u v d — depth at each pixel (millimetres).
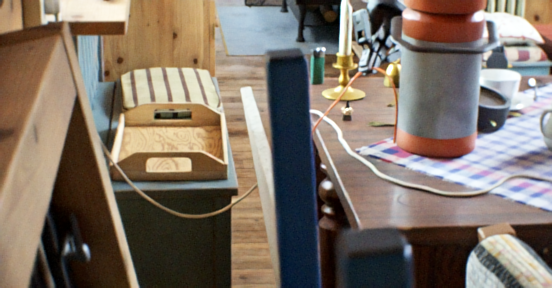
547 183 1685
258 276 3068
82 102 970
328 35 5966
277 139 659
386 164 1759
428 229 1516
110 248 1014
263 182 1577
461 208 1583
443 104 1759
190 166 2574
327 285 2315
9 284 553
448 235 1522
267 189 1452
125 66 3393
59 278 965
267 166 1506
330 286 2313
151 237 2497
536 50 4044
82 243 1003
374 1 1915
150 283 2533
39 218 669
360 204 1592
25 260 603
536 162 1778
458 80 1749
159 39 3377
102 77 3299
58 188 990
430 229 1517
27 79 811
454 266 1584
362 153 1810
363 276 382
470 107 1779
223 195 2471
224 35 5926
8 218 584
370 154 1803
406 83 1785
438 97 1756
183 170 2503
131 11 3340
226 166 2502
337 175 1710
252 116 1728
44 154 735
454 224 1525
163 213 2482
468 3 1713
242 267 3123
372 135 1902
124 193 2444
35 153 703
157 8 3346
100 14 2002
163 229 2494
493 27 1749
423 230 1516
